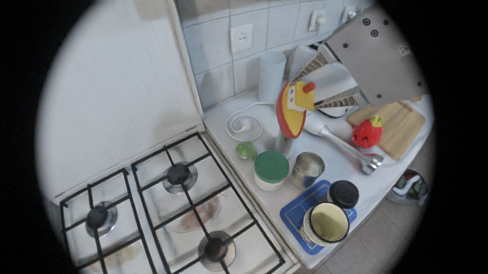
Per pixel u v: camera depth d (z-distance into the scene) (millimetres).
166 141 606
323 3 630
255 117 644
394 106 641
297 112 334
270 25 587
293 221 427
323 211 363
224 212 500
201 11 443
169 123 566
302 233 382
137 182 529
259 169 443
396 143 533
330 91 565
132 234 469
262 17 549
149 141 568
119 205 522
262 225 474
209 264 419
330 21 723
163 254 413
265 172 438
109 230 472
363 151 541
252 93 738
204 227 437
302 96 309
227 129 617
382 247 1088
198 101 529
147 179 574
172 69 459
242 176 518
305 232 360
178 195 537
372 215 1235
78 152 450
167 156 626
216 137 603
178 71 472
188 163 553
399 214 1210
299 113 337
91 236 460
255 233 463
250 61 654
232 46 549
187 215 498
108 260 425
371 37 164
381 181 476
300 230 402
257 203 511
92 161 494
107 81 387
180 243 454
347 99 252
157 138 578
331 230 360
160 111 521
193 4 420
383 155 527
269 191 480
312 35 728
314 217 393
